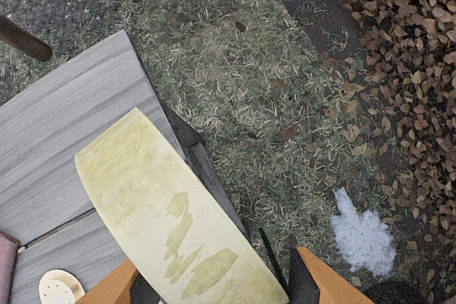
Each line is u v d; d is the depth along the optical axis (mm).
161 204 89
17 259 283
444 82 833
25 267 283
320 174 1163
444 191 1061
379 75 1112
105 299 73
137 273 95
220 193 965
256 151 1164
